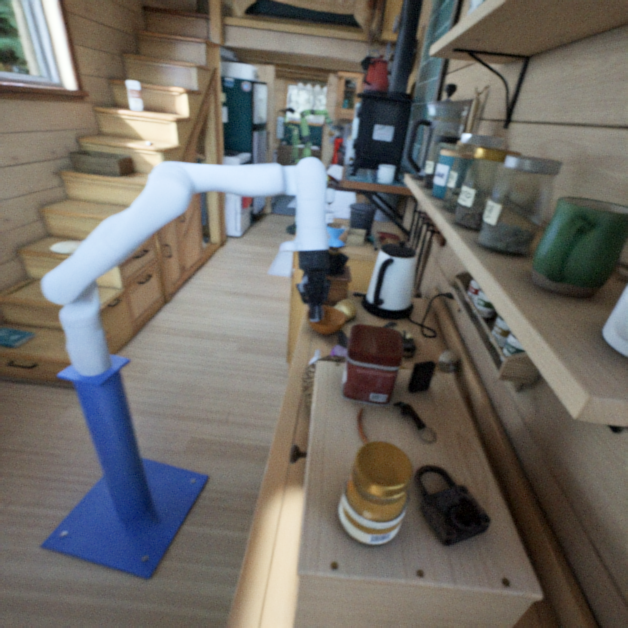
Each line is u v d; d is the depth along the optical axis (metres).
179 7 3.825
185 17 3.210
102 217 2.339
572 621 0.496
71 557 1.325
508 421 0.758
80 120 2.615
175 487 1.584
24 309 2.136
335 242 1.886
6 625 1.152
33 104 2.227
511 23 0.612
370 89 1.871
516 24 0.615
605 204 0.420
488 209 0.527
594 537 0.501
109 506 1.483
